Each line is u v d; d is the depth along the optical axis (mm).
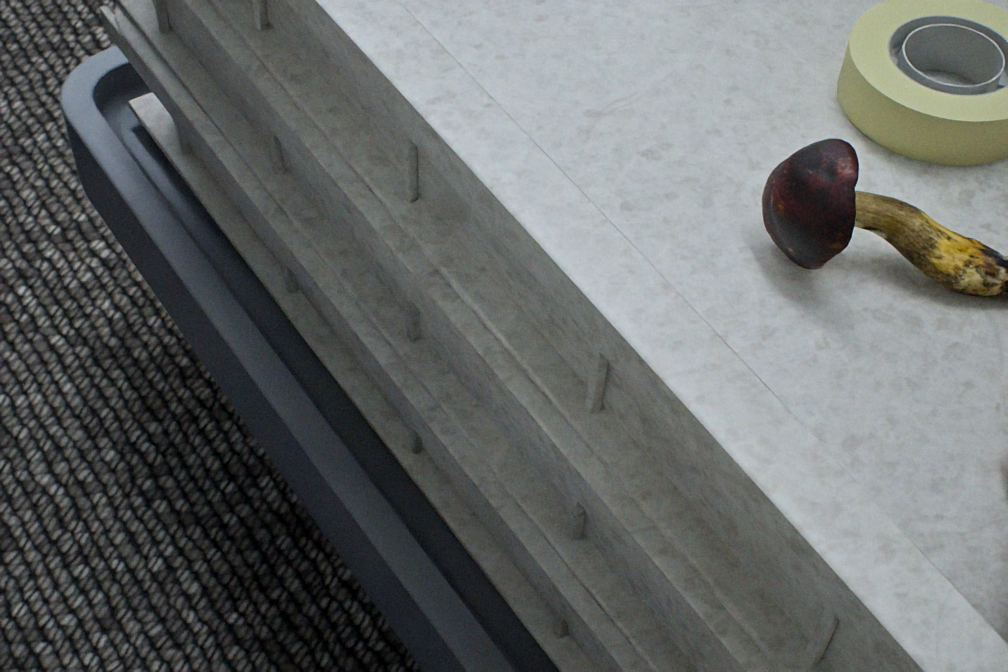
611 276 349
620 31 487
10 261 779
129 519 694
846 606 310
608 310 343
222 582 677
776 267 433
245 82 483
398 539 522
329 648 660
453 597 510
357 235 505
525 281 408
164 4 569
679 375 333
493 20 489
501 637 524
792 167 415
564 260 351
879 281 431
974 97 447
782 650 365
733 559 379
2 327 755
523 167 367
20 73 858
